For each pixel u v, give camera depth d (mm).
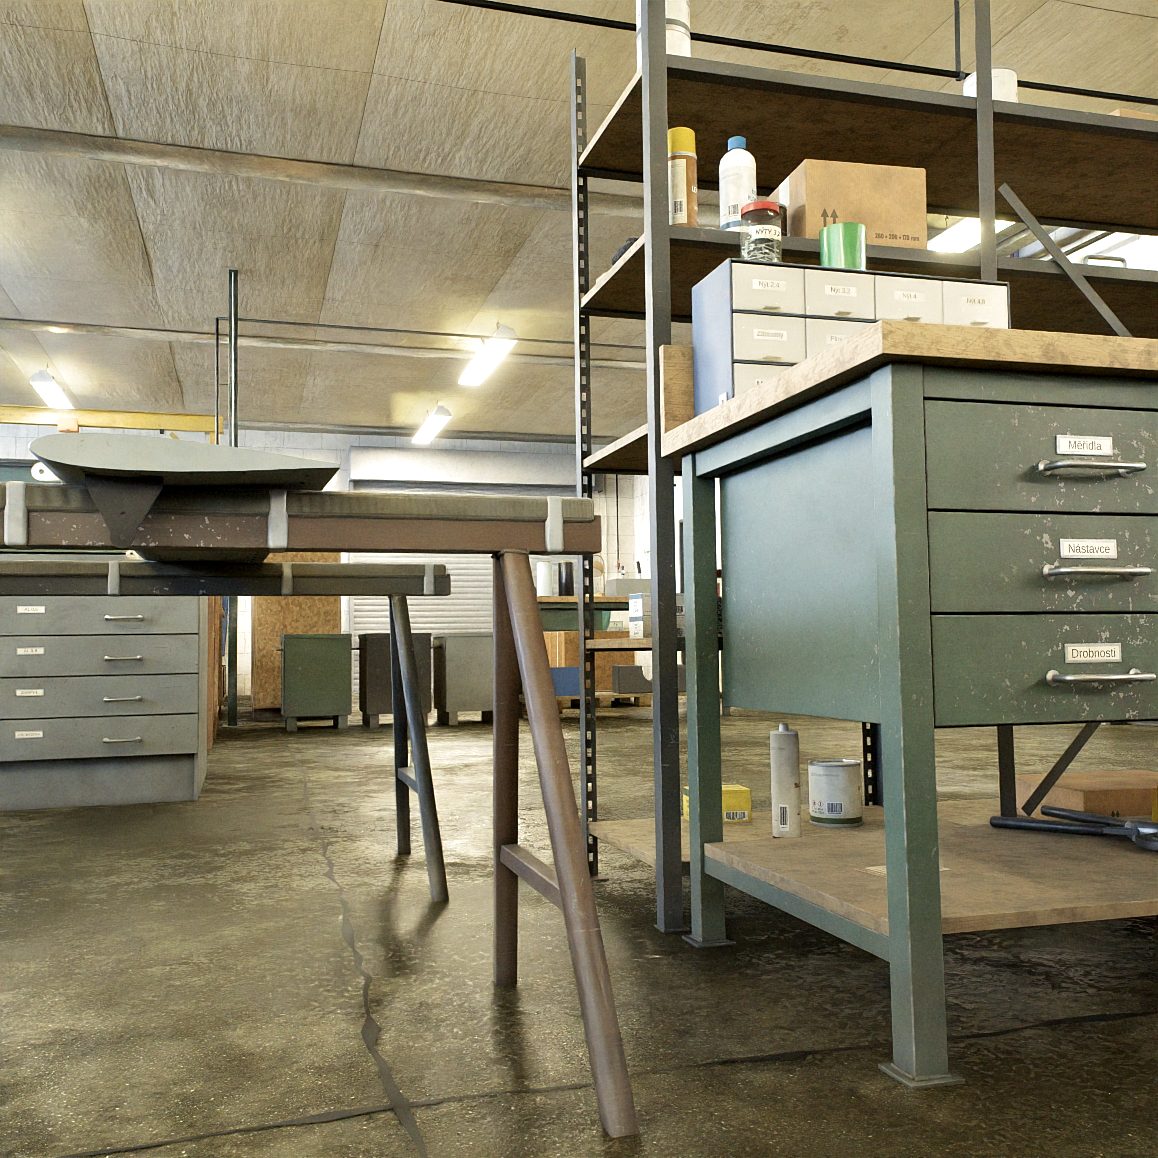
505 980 1672
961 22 4905
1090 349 1383
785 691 1690
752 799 3646
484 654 7513
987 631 1358
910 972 1292
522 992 1639
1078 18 4893
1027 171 2583
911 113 2289
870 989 1634
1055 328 2723
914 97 2224
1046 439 1399
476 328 9356
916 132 2374
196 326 9216
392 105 5534
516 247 7496
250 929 2041
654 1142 1142
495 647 1510
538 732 1323
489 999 1609
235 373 7764
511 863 1534
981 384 1377
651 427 2035
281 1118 1217
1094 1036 1439
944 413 1359
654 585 2018
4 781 3690
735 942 1881
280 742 6250
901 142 2419
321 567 2462
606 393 11733
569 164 6234
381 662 7314
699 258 2185
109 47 5010
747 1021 1501
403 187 6483
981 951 1830
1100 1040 1425
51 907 2258
